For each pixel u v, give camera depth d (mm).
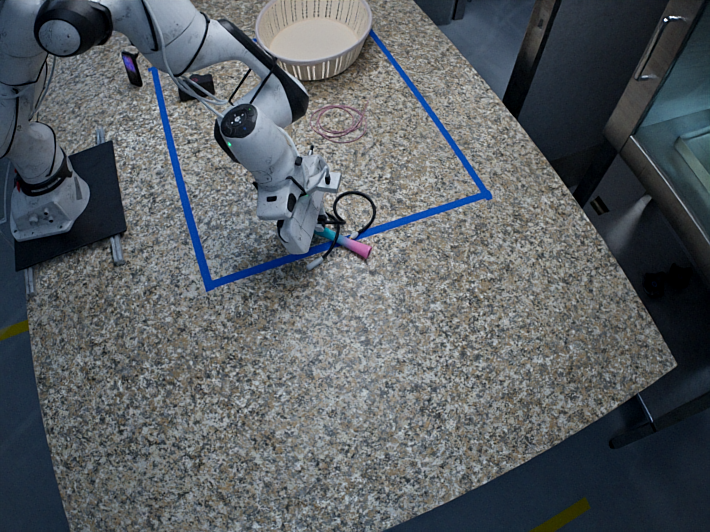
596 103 1707
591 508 1554
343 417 927
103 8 596
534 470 1628
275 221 1130
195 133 1251
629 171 1956
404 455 896
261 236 1110
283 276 1065
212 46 739
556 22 1240
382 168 1220
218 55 758
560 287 1086
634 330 1041
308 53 1422
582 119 1762
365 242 1116
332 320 1023
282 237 930
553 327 1038
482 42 2772
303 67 1282
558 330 1035
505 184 1220
